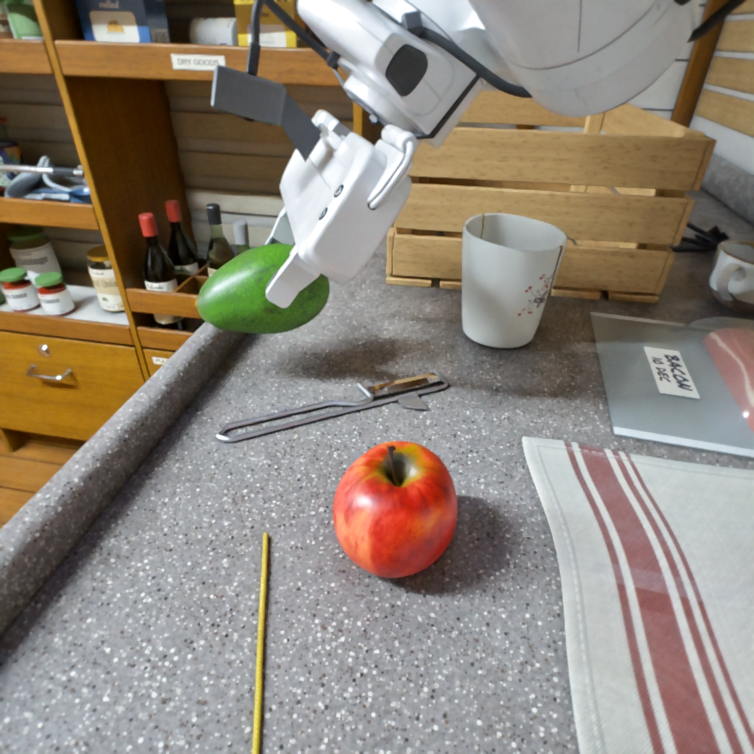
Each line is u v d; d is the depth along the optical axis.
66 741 0.203
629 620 0.249
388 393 0.398
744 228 0.778
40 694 0.218
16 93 1.345
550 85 0.267
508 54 0.261
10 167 1.074
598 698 0.218
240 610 0.251
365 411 0.384
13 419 1.539
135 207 1.200
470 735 0.208
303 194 0.345
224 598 0.256
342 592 0.260
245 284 0.357
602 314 0.521
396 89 0.282
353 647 0.237
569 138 0.470
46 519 0.262
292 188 0.385
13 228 1.536
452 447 0.353
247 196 1.376
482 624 0.247
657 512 0.306
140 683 0.222
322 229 0.277
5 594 0.238
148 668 0.227
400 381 0.414
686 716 0.214
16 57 0.945
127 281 1.203
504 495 0.317
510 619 0.250
